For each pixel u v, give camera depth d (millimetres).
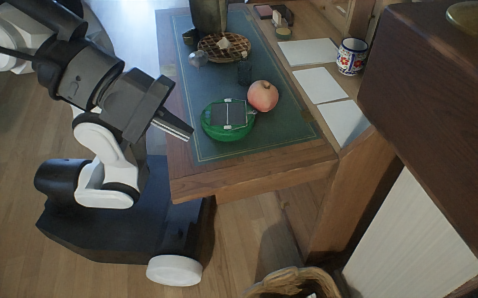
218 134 675
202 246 1261
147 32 2542
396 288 738
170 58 937
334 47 1047
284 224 1363
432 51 281
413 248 646
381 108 375
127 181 1057
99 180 1140
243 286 1160
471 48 269
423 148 317
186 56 951
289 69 938
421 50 294
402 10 321
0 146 1557
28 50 363
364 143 668
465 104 258
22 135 1623
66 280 1124
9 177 1427
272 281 930
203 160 656
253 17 1185
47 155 1539
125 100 406
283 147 700
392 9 328
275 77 901
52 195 1083
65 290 1099
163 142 1664
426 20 307
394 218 695
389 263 750
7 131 1635
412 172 345
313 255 1087
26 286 1095
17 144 1576
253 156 674
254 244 1285
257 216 1382
